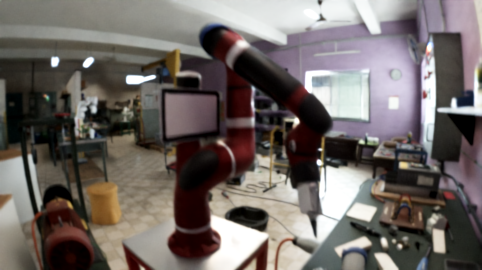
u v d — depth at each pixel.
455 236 0.528
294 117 5.783
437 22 1.505
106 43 5.106
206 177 0.631
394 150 3.243
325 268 0.539
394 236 0.637
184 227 0.685
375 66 4.460
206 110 0.741
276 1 3.881
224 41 0.593
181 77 0.661
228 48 0.588
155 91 7.277
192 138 0.696
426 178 0.849
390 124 4.349
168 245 0.706
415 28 3.686
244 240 0.776
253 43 6.809
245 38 6.433
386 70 4.295
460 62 0.891
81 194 1.390
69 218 0.911
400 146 2.332
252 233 0.825
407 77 3.984
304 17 4.600
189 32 5.744
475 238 0.470
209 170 0.629
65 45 5.418
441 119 1.016
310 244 0.771
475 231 0.518
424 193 0.856
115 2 3.468
